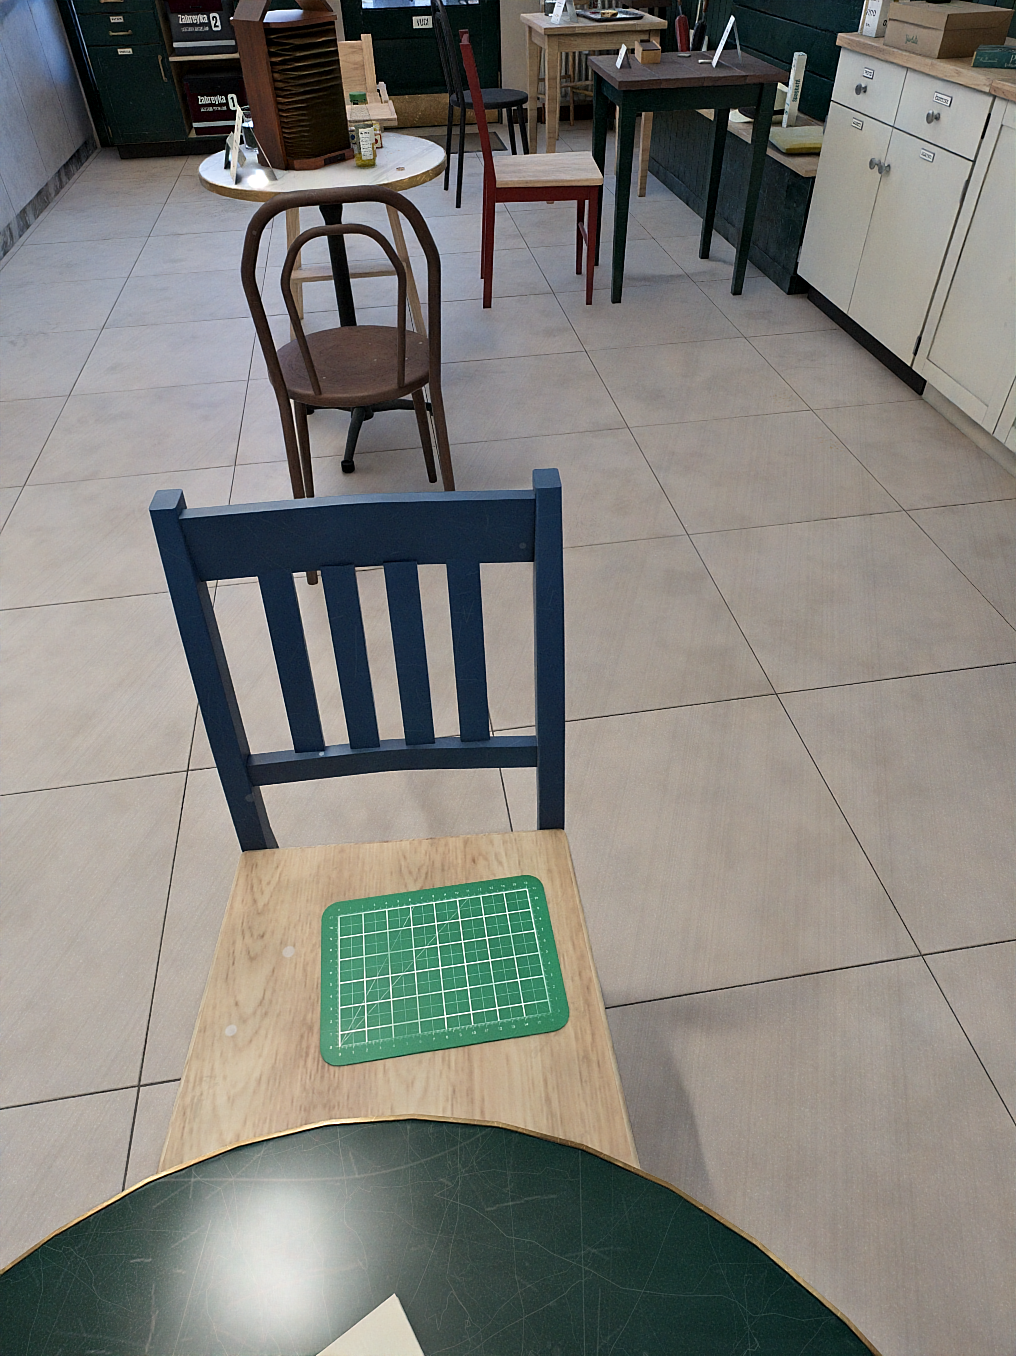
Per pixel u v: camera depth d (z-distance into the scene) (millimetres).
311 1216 446
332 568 810
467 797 1599
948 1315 1013
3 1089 1227
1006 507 2281
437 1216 445
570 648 1901
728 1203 1103
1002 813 1546
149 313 3451
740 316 3298
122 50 5004
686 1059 1238
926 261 2548
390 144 2256
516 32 5607
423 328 2996
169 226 4330
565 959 866
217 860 1508
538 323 3288
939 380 2557
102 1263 433
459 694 896
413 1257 432
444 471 1997
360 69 2796
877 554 2136
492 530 792
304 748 920
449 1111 762
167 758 1686
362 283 3656
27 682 1857
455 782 1626
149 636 1962
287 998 842
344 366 1945
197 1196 454
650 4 5001
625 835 1529
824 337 3133
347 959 869
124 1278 428
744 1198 1107
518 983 846
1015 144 2154
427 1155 466
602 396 2816
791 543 2179
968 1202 1098
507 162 3293
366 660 867
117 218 4454
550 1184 455
